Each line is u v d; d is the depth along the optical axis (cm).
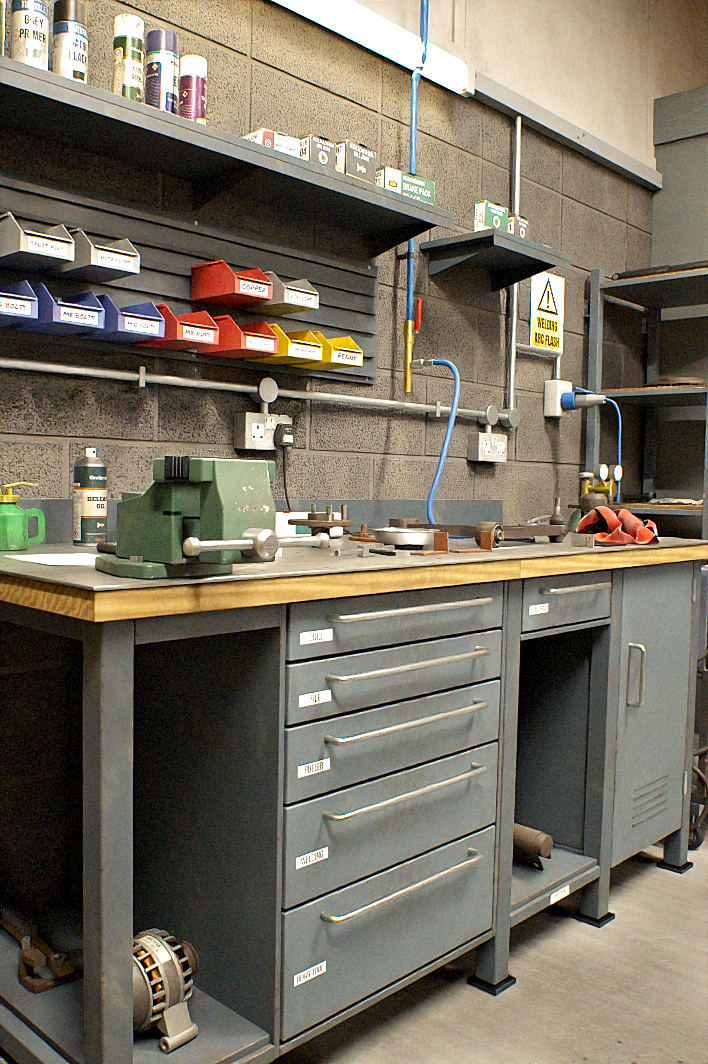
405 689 164.9
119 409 199.6
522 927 219.0
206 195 206.2
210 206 213.7
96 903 123.4
